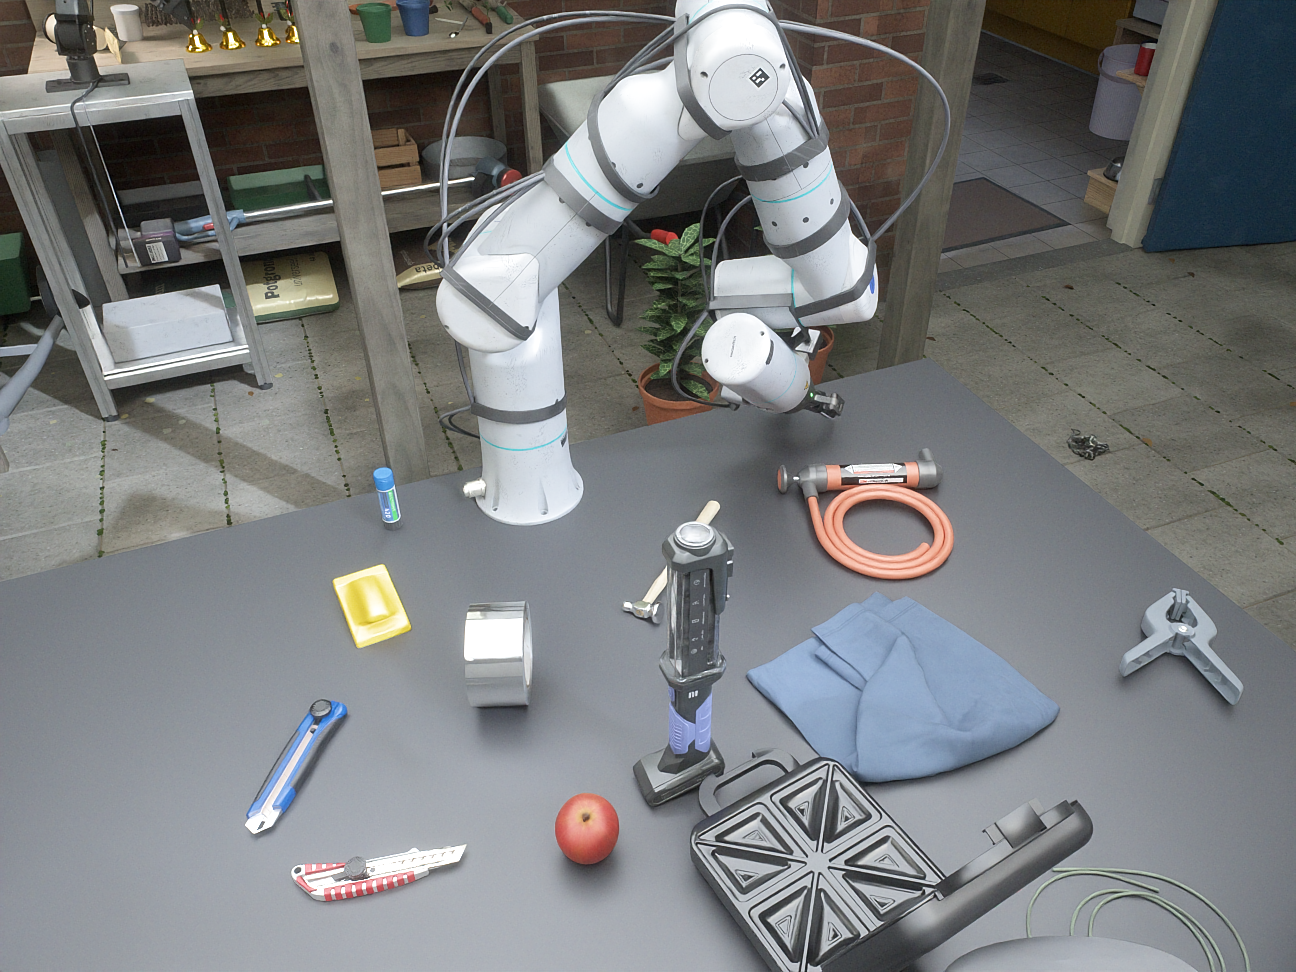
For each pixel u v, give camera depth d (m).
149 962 0.996
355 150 1.958
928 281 2.669
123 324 2.997
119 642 1.324
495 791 1.142
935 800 1.130
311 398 3.150
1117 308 3.562
